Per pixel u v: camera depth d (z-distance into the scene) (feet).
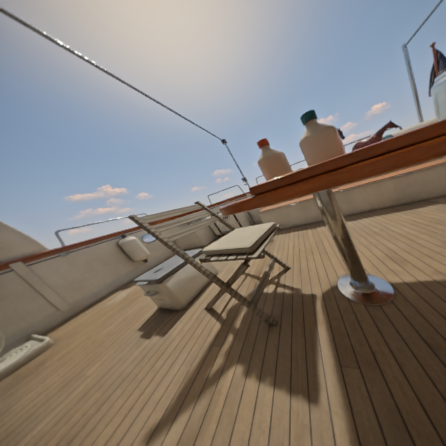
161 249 7.602
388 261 2.527
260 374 1.515
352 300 2.014
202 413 1.360
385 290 1.980
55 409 1.820
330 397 1.211
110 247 5.833
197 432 1.251
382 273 2.311
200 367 1.771
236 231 2.863
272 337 1.856
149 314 3.214
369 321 1.686
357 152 0.600
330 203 1.724
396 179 4.671
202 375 1.677
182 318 2.745
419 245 2.679
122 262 5.968
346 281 2.344
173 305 2.993
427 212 3.819
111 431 1.438
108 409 1.636
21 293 3.849
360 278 2.003
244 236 2.282
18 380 2.500
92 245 5.401
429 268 2.131
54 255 4.564
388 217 4.261
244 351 1.794
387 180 4.745
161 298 3.043
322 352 1.534
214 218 3.263
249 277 3.422
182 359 1.944
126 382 1.875
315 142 0.905
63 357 2.715
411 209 4.307
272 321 2.011
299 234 5.178
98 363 2.320
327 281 2.513
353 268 1.977
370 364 1.330
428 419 0.980
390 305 1.788
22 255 4.124
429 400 1.050
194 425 1.299
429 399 1.054
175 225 2.497
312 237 4.561
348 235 1.840
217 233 8.666
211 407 1.381
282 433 1.109
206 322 2.458
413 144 0.556
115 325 3.208
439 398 1.045
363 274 1.983
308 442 1.036
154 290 2.988
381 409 1.076
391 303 1.808
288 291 2.571
